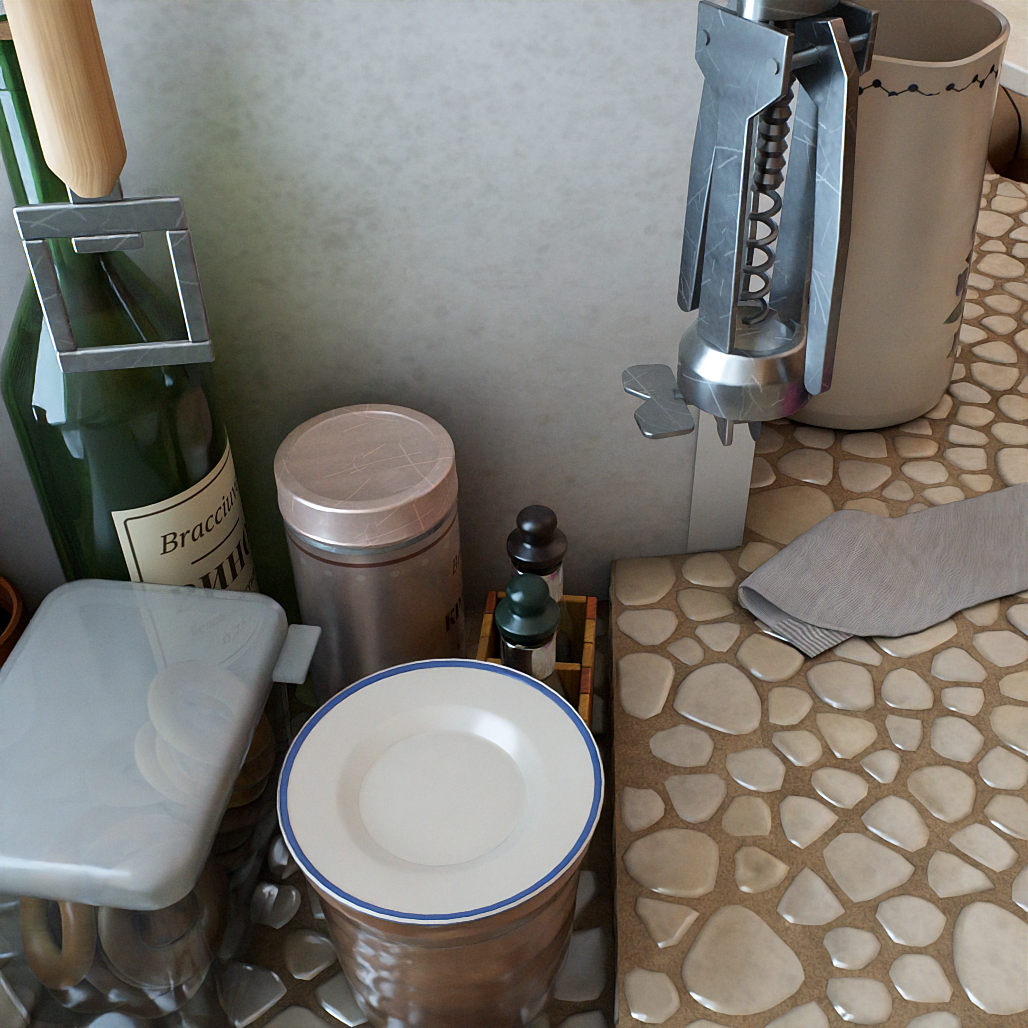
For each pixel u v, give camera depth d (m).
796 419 0.669
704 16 0.304
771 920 0.444
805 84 0.301
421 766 0.403
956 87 0.552
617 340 0.514
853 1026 0.413
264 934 0.472
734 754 0.501
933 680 0.530
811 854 0.465
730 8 0.313
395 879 0.365
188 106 0.433
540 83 0.442
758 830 0.473
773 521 0.611
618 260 0.491
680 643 0.548
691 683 0.529
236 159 0.447
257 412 0.517
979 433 0.662
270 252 0.472
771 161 0.321
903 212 0.585
